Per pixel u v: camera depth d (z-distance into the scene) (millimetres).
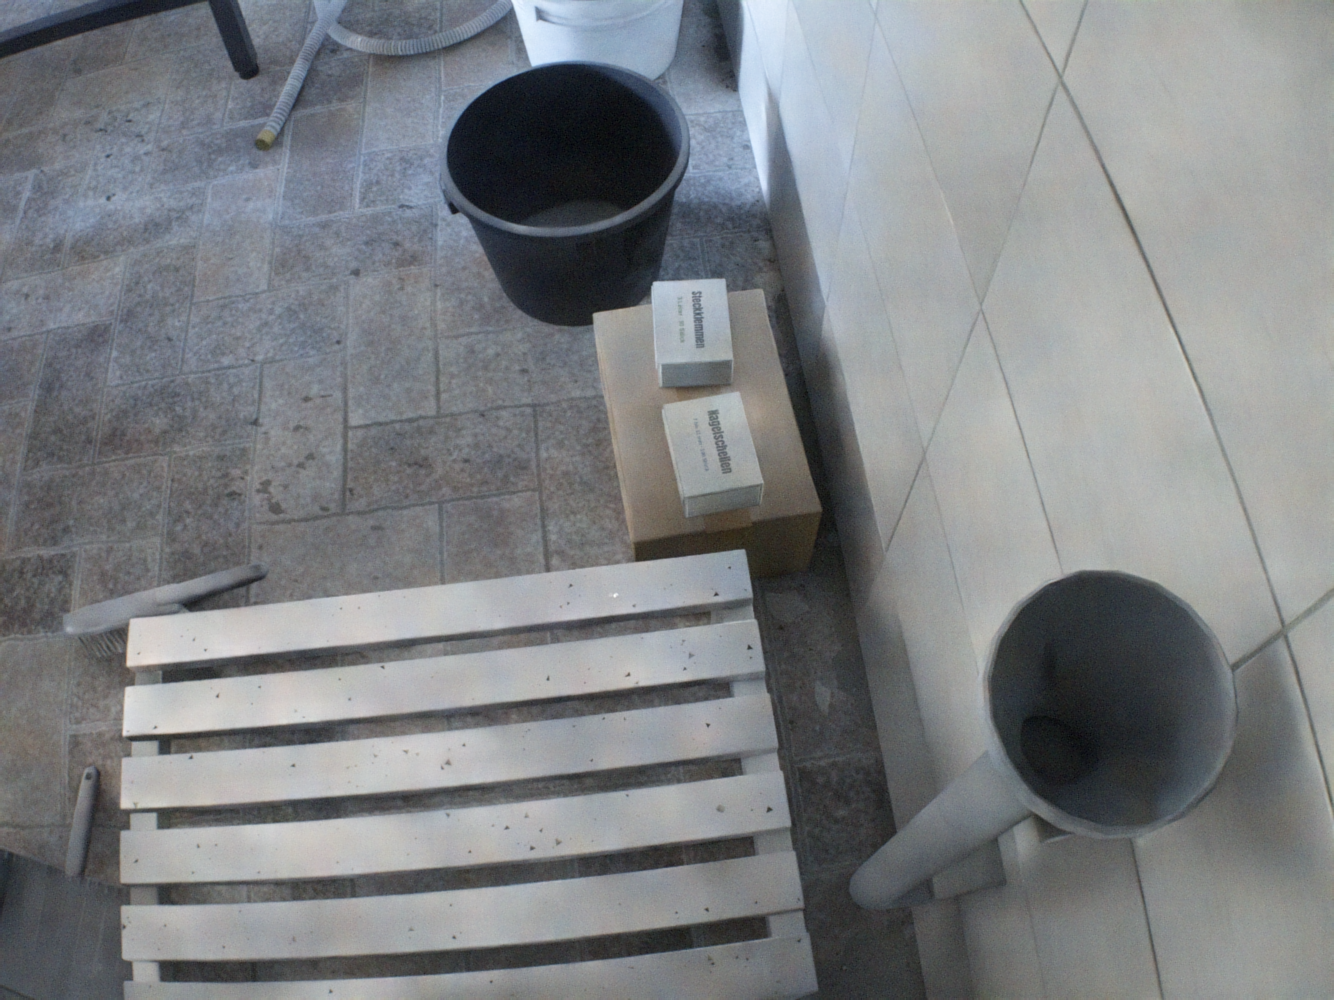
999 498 711
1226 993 434
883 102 855
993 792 485
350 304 1444
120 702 1187
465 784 904
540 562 1275
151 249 1497
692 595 987
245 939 834
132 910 839
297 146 1586
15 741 1158
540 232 1200
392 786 901
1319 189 325
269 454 1339
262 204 1532
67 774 1143
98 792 1092
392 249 1487
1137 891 536
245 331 1426
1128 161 465
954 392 780
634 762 915
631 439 1166
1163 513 481
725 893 862
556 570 1271
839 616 1247
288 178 1555
